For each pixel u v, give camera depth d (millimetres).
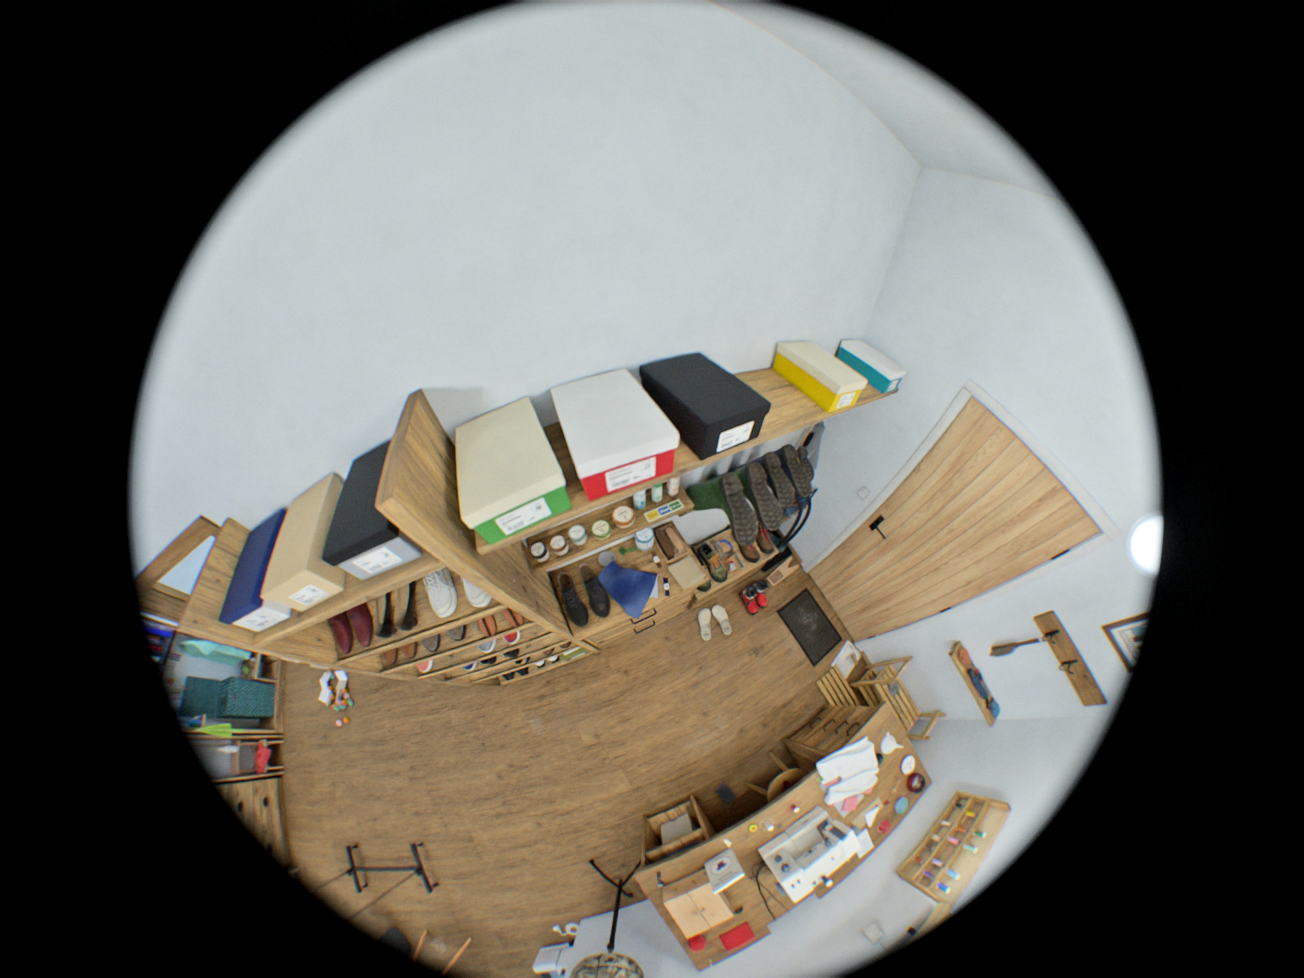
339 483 483
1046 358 316
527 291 472
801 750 1237
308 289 202
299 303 205
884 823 552
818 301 804
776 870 471
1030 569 527
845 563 1826
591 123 224
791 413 810
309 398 329
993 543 710
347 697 1387
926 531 1102
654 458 595
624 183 349
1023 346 381
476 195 265
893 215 515
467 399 594
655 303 628
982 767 446
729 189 408
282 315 194
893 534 1343
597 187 341
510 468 519
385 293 309
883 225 552
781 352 898
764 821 733
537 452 542
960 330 595
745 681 1805
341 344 315
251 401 228
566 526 1157
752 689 1761
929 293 639
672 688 1809
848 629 1924
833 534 1877
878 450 1292
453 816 1013
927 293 647
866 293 840
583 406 627
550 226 377
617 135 257
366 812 801
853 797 709
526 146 226
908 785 650
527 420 606
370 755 1143
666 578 1400
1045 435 402
